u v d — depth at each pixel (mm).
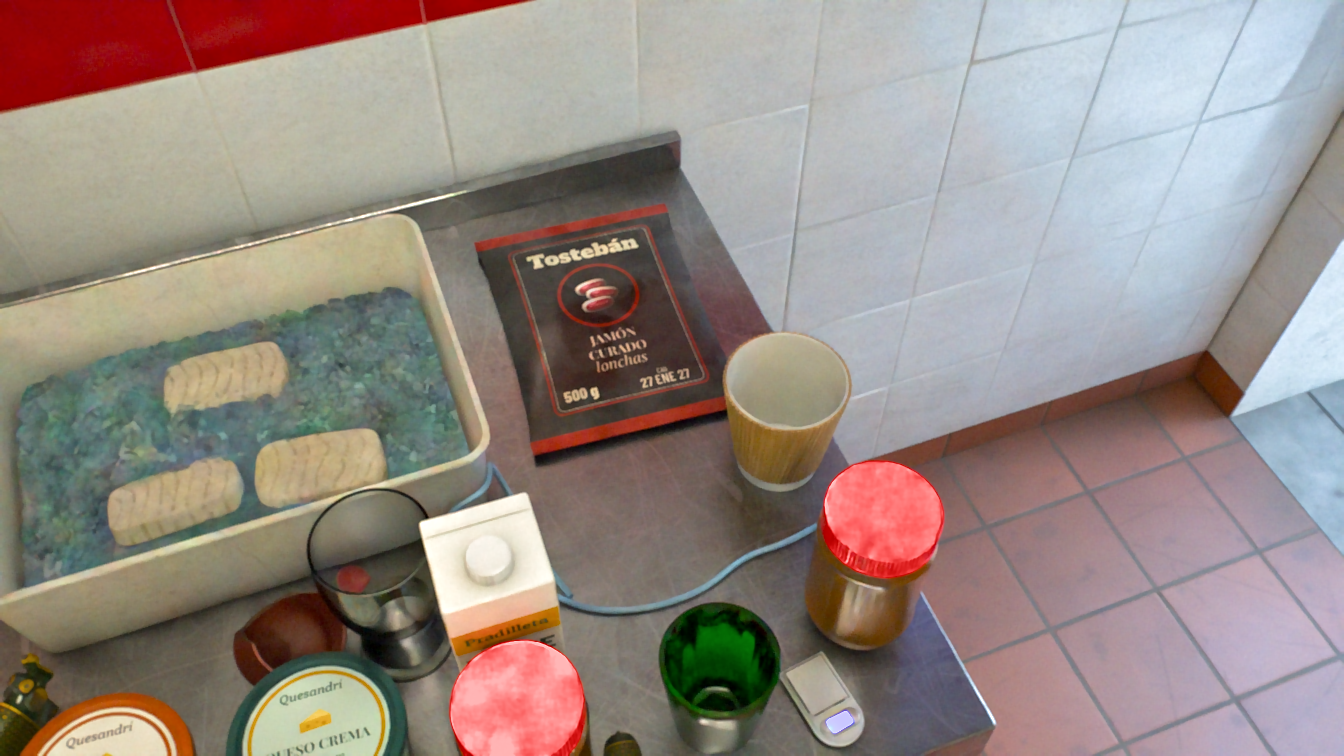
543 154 1212
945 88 1356
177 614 926
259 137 1075
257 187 1115
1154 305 1925
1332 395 2150
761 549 968
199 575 892
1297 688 1801
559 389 1054
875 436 1916
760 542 979
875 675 907
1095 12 1351
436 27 1055
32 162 1012
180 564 871
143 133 1029
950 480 2032
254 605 940
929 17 1263
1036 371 1948
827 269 1533
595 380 1059
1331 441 2086
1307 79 1603
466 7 1051
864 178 1423
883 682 903
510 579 728
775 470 975
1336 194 1749
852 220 1476
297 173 1119
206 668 907
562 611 939
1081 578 1916
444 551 739
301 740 797
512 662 752
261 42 1005
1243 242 1875
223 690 896
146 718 806
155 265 1115
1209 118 1589
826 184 1407
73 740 796
